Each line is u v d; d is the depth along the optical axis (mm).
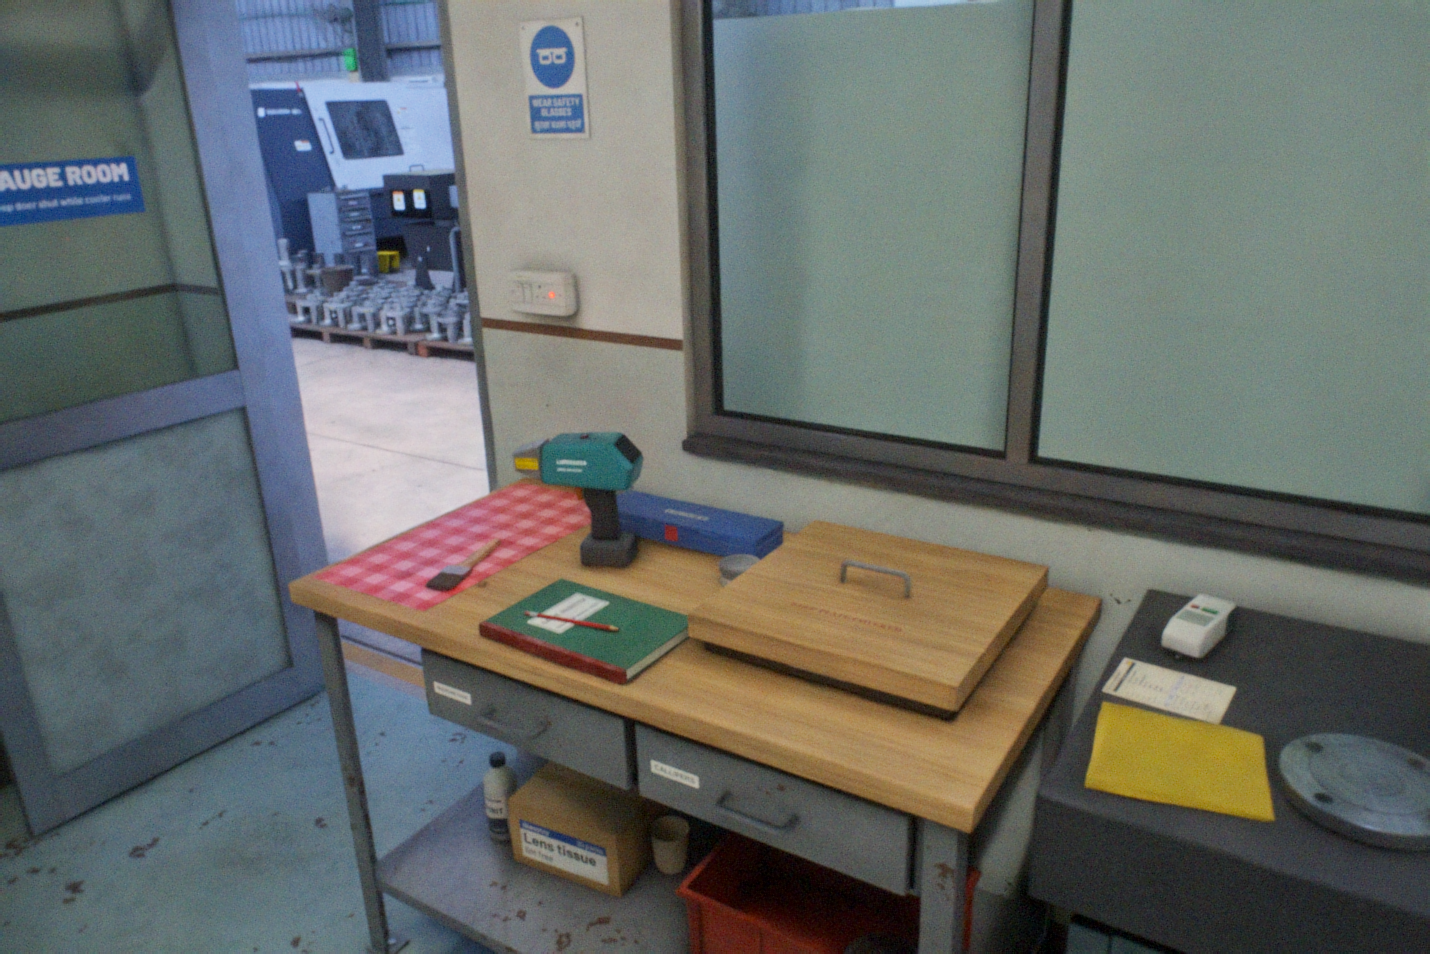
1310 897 1107
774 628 1577
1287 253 1767
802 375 2311
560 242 2214
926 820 1363
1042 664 1601
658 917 2035
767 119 2171
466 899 2095
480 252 2343
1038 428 1850
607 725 1629
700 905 1871
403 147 11481
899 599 1655
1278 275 1784
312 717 3101
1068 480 1820
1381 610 1587
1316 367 1797
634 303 2159
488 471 2545
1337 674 1475
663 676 1599
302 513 3109
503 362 2407
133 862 2526
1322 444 1828
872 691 1508
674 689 1564
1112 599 1806
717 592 1696
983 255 2029
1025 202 1719
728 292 2343
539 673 1645
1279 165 1735
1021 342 1792
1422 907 1060
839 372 2263
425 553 2057
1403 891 1081
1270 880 1125
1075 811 1225
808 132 2134
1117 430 1999
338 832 2609
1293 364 1813
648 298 2136
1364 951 1094
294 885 2436
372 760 2890
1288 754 1268
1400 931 1068
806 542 1873
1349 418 1794
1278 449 1866
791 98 2131
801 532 1916
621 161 2072
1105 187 1881
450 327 7308
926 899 1402
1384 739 1329
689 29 1947
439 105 12034
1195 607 1568
